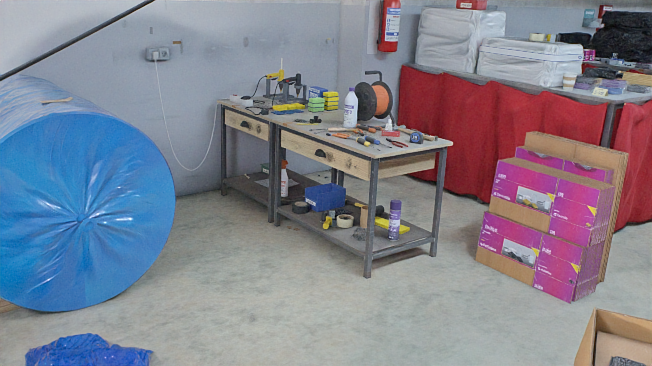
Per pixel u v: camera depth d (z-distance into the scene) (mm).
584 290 3380
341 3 5082
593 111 3925
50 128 2728
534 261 3470
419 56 5109
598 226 3268
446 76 4836
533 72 4269
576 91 4120
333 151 3563
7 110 2908
